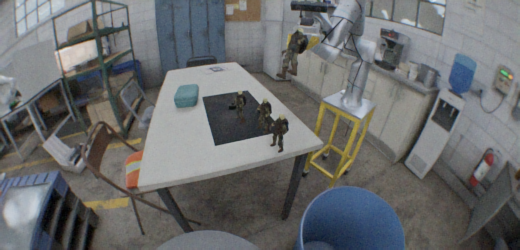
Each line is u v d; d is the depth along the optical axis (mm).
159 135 739
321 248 947
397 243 479
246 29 3383
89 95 2327
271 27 3164
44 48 1097
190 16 2484
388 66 1447
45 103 1688
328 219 854
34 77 984
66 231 540
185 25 2530
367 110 995
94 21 1021
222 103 1005
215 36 2836
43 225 397
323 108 1103
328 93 2438
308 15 504
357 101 1018
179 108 957
